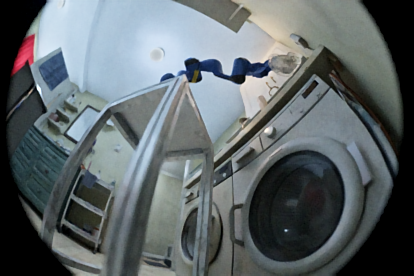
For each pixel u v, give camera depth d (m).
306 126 0.439
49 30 1.143
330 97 0.369
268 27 1.059
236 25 1.050
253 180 0.510
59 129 1.351
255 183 0.496
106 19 1.345
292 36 0.659
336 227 0.165
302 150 0.379
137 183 0.195
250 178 0.595
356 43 0.172
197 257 0.332
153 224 2.518
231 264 0.389
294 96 0.546
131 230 0.142
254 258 0.299
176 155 0.715
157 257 1.993
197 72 1.106
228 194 0.675
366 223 0.102
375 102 0.254
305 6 0.254
